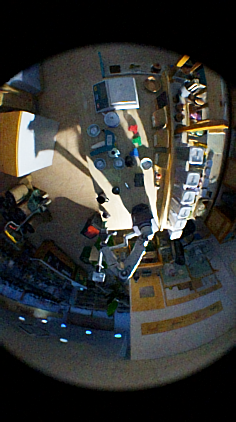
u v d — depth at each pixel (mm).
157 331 1040
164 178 739
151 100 371
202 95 276
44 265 2176
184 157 523
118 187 743
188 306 1280
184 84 242
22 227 1668
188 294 1490
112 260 537
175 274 1949
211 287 1357
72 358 527
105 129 525
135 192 832
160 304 1486
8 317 838
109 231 2396
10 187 1440
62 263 2916
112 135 524
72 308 3583
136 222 796
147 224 740
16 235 2370
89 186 1689
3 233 1896
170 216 892
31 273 2588
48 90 552
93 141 577
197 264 1976
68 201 1881
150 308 1463
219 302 1033
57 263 2693
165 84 245
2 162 616
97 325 2867
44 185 1635
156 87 292
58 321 2648
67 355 570
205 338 588
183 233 1700
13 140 507
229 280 1296
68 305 3410
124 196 859
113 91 303
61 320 2846
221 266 1680
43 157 1087
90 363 497
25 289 2283
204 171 726
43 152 1031
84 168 1483
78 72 440
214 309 973
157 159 586
